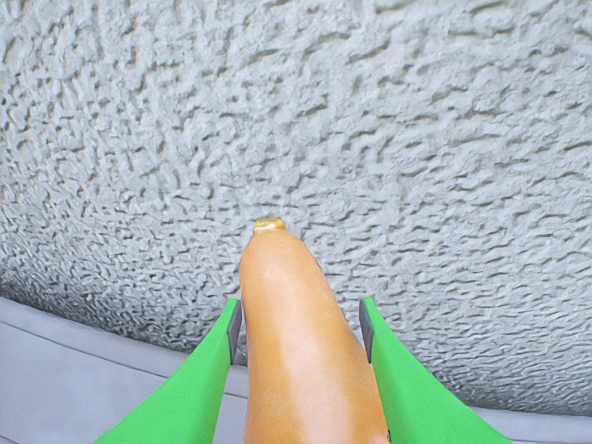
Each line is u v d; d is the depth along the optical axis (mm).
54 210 308
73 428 249
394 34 152
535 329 300
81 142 238
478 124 175
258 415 130
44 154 254
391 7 144
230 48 172
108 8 163
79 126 227
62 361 281
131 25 169
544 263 238
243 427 259
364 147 200
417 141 191
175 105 202
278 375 131
